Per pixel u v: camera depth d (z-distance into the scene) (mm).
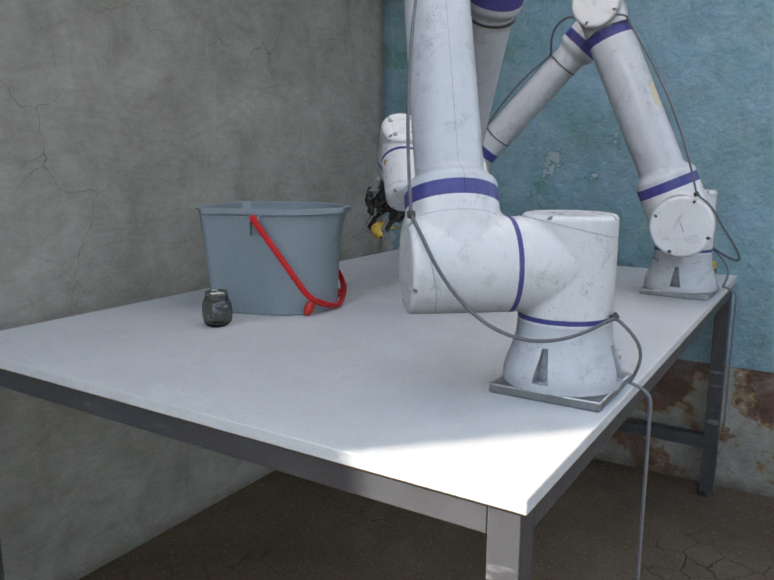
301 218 1741
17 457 1835
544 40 2711
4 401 1790
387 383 1264
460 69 1203
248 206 2037
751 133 2398
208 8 2227
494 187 1170
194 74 2205
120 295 2055
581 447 1011
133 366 1355
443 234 1116
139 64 2030
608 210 2683
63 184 1867
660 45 2503
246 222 1749
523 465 933
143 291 2123
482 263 1110
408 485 939
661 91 2524
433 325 1694
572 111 2696
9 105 1726
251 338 1565
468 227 1118
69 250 1901
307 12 2631
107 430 2063
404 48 3020
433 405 1154
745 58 2374
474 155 1179
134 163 2049
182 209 2218
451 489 892
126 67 1994
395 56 3048
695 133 2488
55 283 1876
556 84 2089
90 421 2011
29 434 1857
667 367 1559
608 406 1154
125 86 1998
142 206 2088
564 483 993
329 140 2821
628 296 2055
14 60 1725
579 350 1154
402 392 1216
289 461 1045
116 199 2010
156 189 2125
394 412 1122
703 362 2590
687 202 1822
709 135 2466
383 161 1755
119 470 2113
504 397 1194
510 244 1122
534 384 1169
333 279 1853
